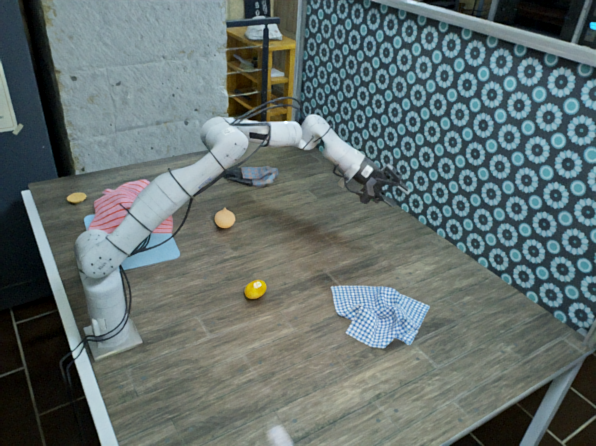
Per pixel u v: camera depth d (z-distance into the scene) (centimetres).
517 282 168.1
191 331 144.5
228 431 118.6
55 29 203.2
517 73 149.5
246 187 216.2
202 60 243.7
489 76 157.9
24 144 218.7
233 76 431.8
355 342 144.7
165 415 121.2
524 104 150.0
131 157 248.4
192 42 236.7
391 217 202.7
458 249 186.7
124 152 244.9
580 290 149.3
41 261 250.0
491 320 155.7
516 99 151.8
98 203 191.3
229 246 179.9
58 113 228.6
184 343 140.6
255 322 149.0
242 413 122.9
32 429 201.8
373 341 145.1
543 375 138.5
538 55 142.6
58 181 211.1
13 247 238.7
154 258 171.0
